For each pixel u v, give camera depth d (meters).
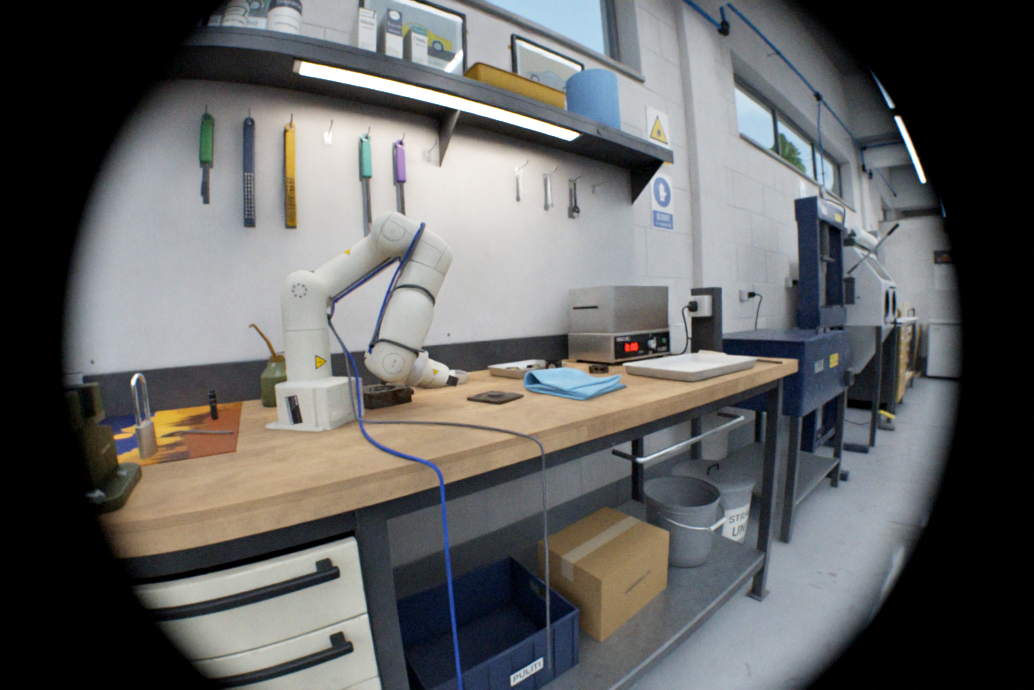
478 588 1.086
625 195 1.715
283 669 0.394
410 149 1.156
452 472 0.529
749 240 2.626
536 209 1.437
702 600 1.106
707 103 2.172
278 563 0.425
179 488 0.412
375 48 0.919
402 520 1.289
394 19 0.940
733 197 2.479
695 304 1.413
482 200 1.306
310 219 1.010
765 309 2.813
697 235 2.169
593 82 1.340
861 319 2.649
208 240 0.876
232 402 0.918
